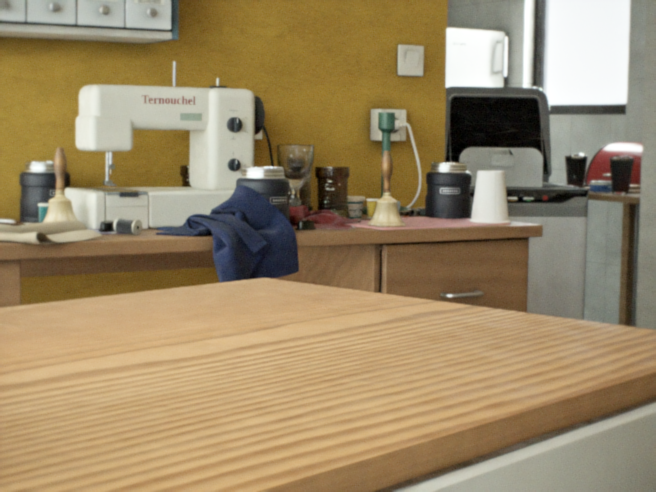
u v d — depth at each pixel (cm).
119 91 243.1
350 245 259.4
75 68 270.3
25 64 264.4
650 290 388.2
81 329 107.1
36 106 266.5
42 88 266.9
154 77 280.2
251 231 230.7
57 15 248.9
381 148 314.0
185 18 282.8
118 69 275.5
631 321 506.0
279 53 296.3
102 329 107.3
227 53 289.2
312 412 77.3
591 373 91.0
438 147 323.3
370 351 98.8
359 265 256.5
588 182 488.0
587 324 114.3
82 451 67.1
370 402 80.4
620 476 84.8
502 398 82.1
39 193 253.7
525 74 567.3
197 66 285.5
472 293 259.2
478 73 566.9
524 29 565.1
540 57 565.1
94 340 101.7
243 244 230.4
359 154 310.7
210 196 249.8
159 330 107.3
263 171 237.3
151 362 92.7
